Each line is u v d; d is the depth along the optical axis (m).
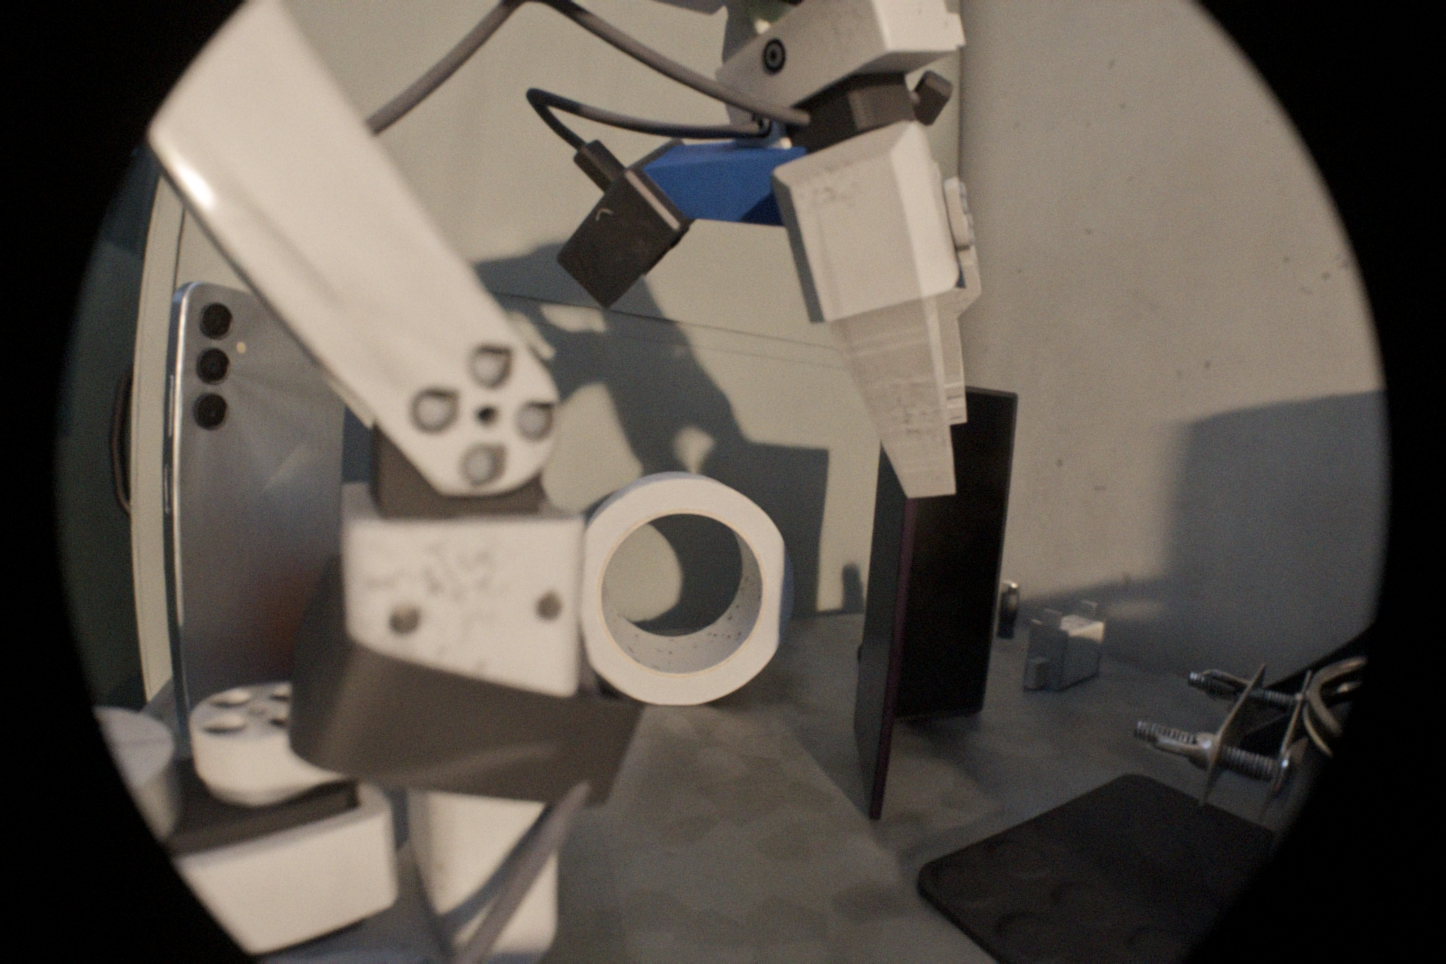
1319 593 0.274
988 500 0.272
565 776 0.090
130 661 1.297
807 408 0.472
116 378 1.223
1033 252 0.457
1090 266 0.412
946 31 0.132
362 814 0.087
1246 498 0.315
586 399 0.393
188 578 0.178
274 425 0.211
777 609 0.277
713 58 0.410
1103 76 0.393
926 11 0.127
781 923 0.145
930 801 0.205
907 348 0.143
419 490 0.087
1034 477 0.453
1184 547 0.348
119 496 0.324
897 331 0.140
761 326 0.447
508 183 0.358
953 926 0.144
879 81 0.139
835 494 0.492
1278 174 0.288
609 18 0.374
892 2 0.120
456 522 0.080
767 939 0.139
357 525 0.073
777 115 0.147
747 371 0.445
